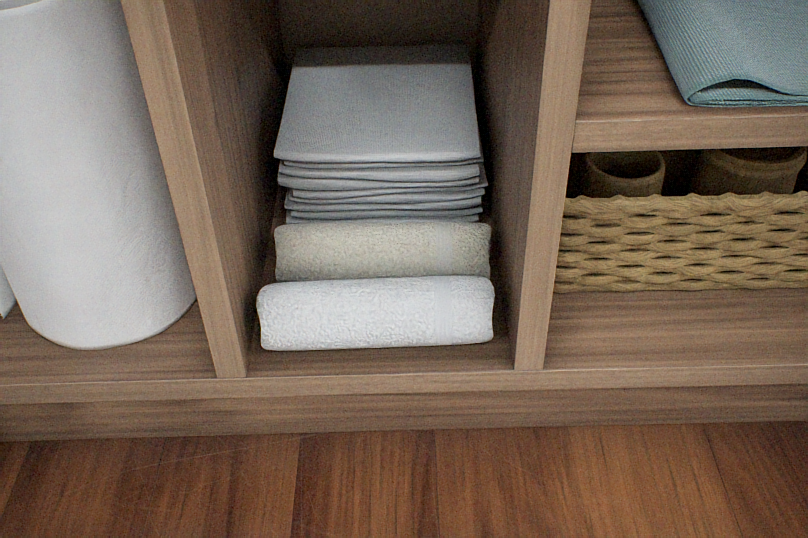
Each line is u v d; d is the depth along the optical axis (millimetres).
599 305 564
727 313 556
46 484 576
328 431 603
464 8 718
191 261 458
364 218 611
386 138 590
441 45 693
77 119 437
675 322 551
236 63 516
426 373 521
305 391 529
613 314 557
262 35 616
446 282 521
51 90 421
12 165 443
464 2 714
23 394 526
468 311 512
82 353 540
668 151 626
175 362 532
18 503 565
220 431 601
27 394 526
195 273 464
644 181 534
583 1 364
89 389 524
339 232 559
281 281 566
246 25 553
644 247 542
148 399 532
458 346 538
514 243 503
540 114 401
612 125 408
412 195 597
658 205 512
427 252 554
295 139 590
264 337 514
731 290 573
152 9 363
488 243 556
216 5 465
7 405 577
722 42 432
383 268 556
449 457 586
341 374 522
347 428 601
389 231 559
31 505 563
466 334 516
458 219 613
